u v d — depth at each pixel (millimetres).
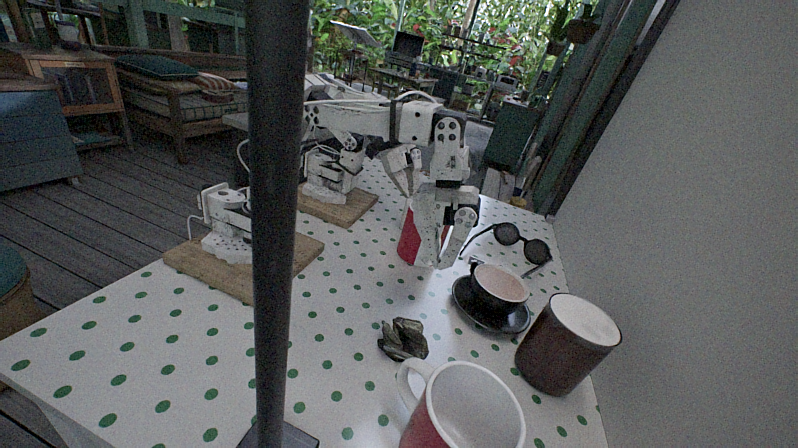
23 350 287
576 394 384
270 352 162
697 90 426
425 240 343
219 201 409
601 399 376
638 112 582
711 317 275
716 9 457
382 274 497
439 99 5769
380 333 396
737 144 321
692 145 391
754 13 373
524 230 765
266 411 194
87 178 1932
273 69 91
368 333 392
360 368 348
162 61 2287
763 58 332
